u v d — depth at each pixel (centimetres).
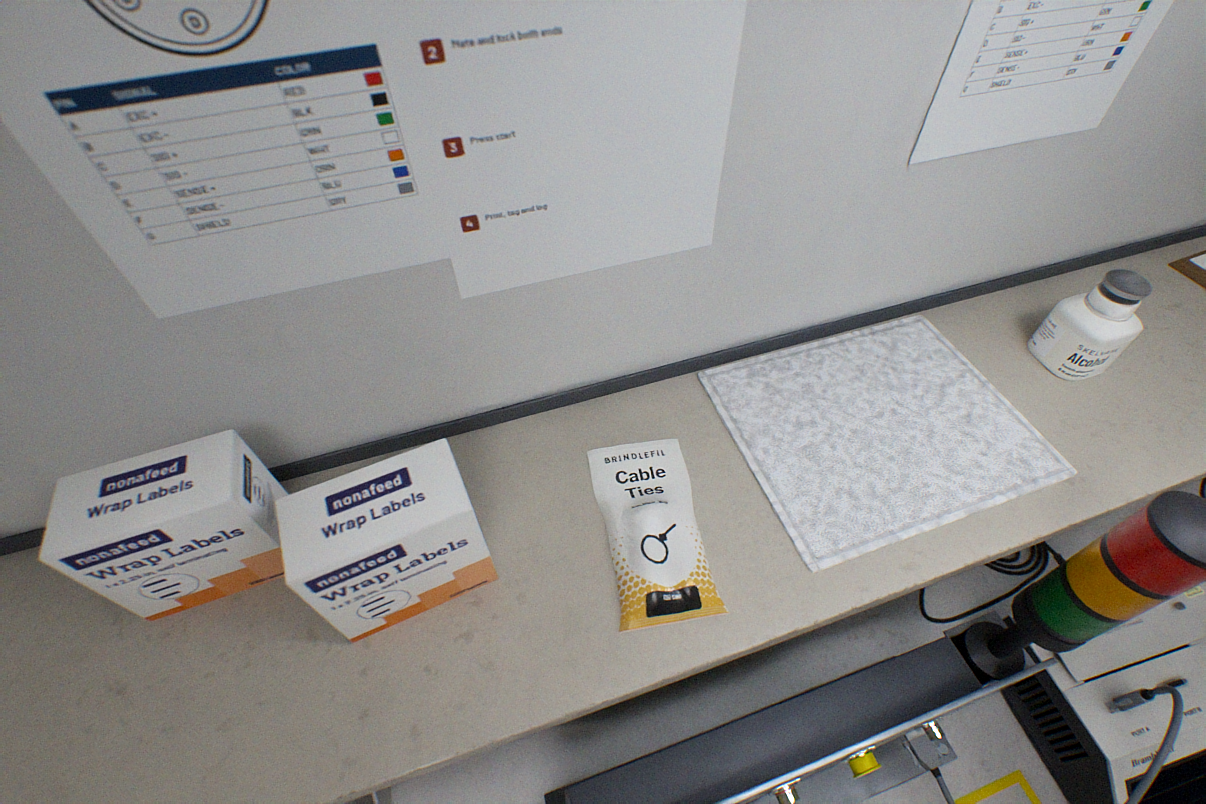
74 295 36.4
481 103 35.6
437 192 39.0
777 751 56.1
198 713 41.8
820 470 53.7
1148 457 54.5
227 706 42.1
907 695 59.0
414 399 52.9
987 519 50.7
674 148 42.2
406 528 37.9
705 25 36.4
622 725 81.5
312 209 37.2
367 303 43.8
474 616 46.1
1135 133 57.6
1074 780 72.7
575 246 45.8
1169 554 39.1
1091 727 69.3
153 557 40.7
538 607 46.5
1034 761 77.7
